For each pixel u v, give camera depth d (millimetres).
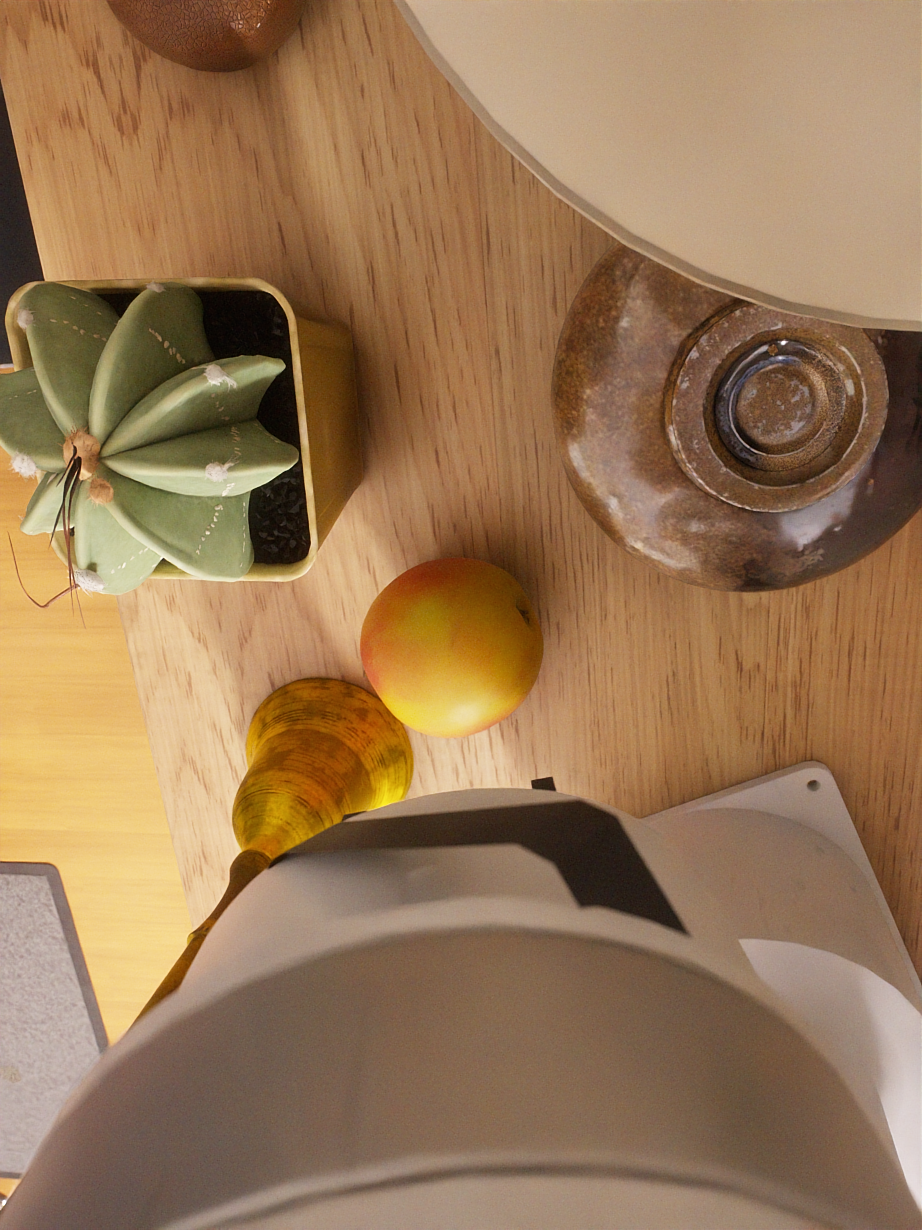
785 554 230
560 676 307
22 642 1293
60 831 1410
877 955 255
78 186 269
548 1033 50
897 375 210
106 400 174
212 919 234
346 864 97
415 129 252
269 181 262
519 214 257
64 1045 1575
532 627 268
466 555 295
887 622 286
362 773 301
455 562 265
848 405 202
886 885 320
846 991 247
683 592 291
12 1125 1672
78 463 174
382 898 87
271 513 222
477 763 323
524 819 74
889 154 59
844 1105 59
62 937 1483
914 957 330
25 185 271
